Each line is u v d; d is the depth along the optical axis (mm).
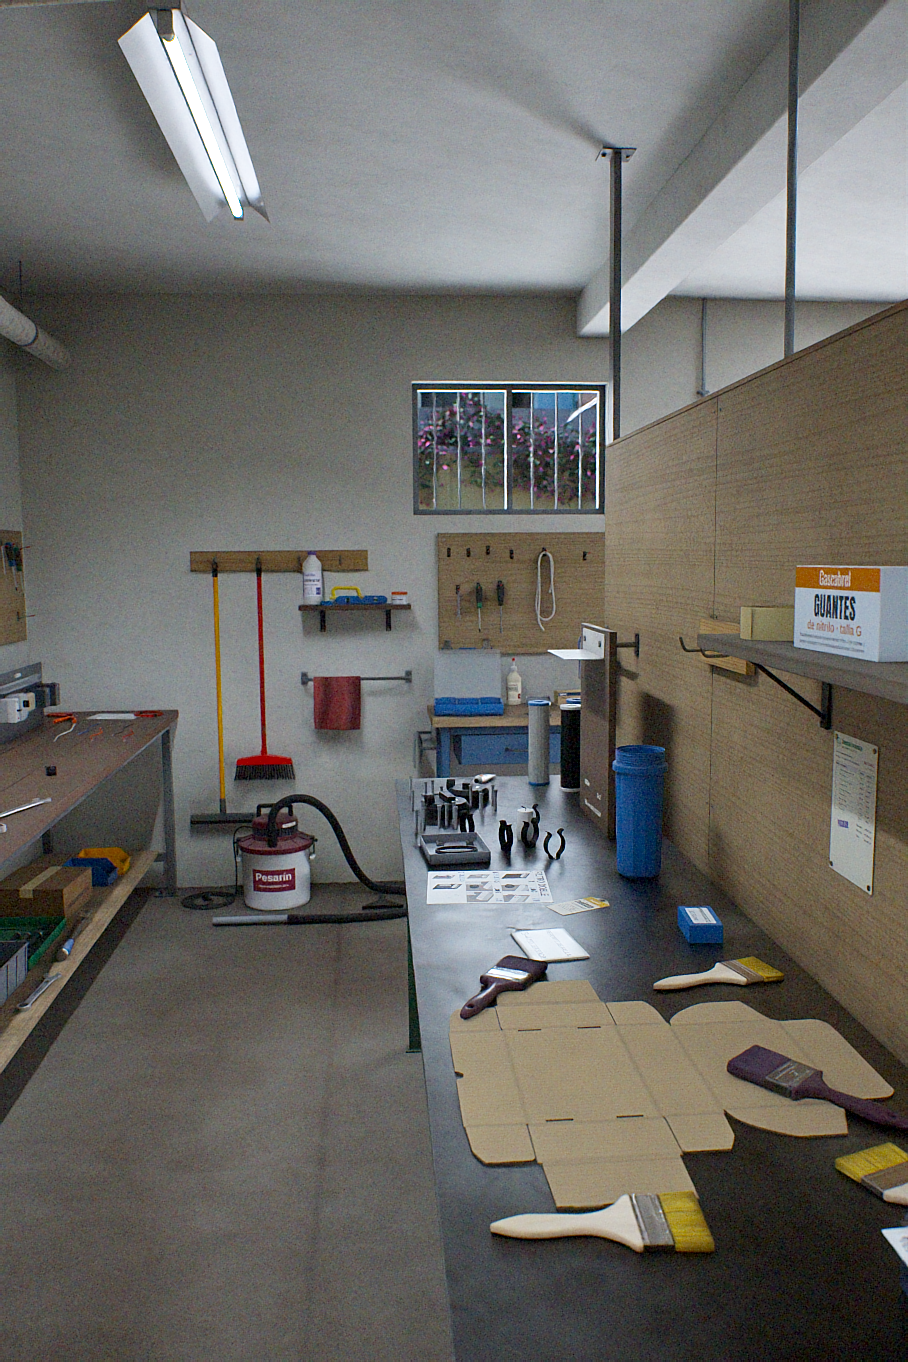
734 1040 1445
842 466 1554
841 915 1582
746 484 1959
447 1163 1160
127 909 4557
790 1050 1413
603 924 1920
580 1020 1514
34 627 4673
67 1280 2184
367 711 4835
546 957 1752
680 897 2068
